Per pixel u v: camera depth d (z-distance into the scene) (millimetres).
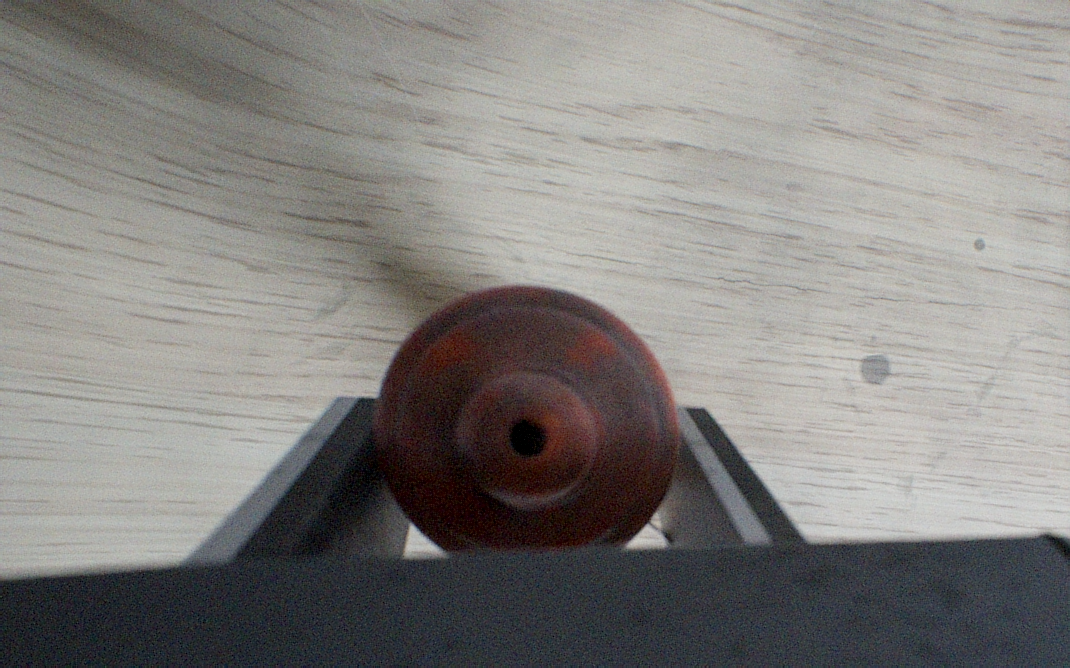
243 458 185
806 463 223
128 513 182
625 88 196
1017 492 242
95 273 175
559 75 192
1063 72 227
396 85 183
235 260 180
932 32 215
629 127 198
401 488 77
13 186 173
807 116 209
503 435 61
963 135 222
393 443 76
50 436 177
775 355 216
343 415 86
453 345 74
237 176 178
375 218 186
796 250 214
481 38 187
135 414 179
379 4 181
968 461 236
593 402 75
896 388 227
